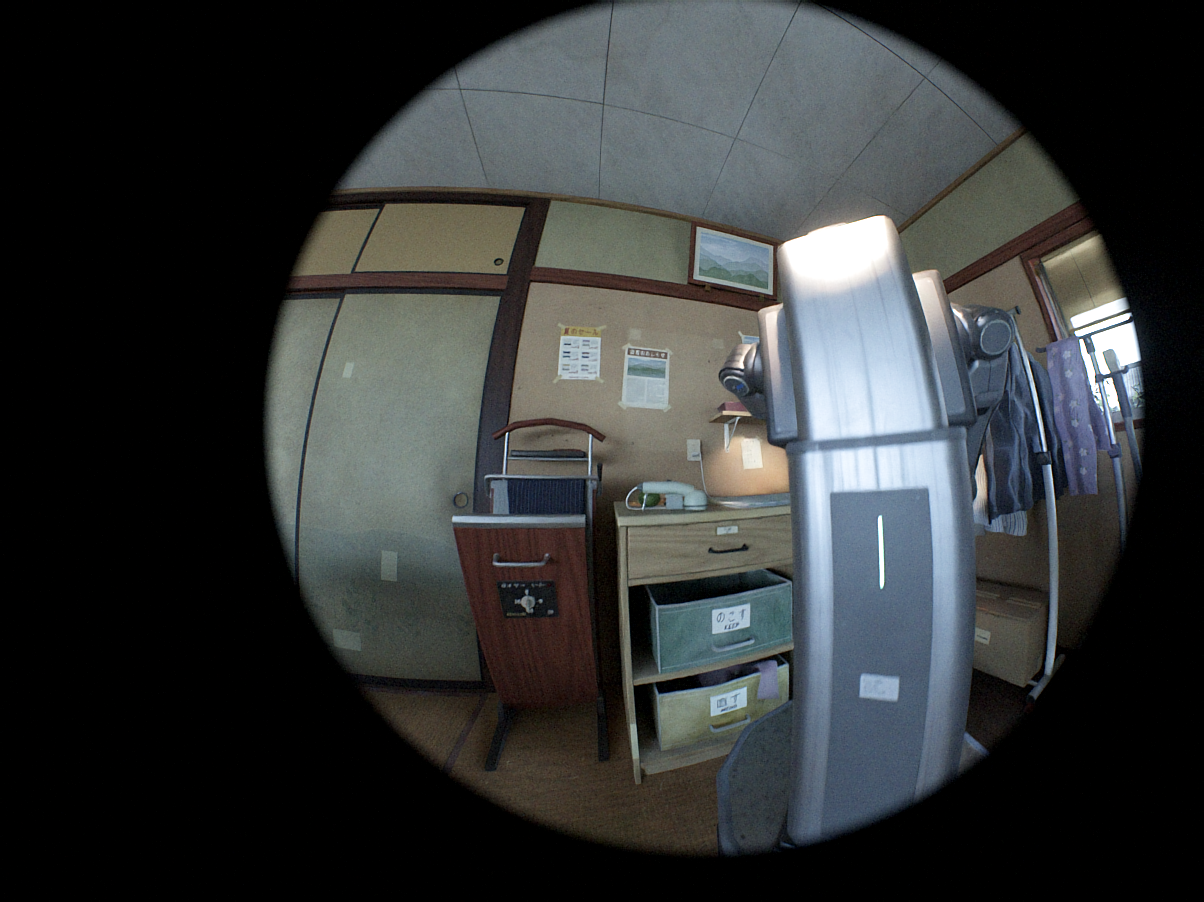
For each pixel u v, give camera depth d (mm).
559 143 1069
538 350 1202
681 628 708
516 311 1187
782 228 1680
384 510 890
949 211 1264
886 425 348
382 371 970
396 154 899
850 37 660
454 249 1152
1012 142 869
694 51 749
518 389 1147
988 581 1082
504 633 678
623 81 842
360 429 904
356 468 875
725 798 373
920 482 306
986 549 1118
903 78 766
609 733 750
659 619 695
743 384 693
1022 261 953
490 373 1108
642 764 584
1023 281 974
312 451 812
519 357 1170
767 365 566
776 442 539
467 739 618
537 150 1083
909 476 313
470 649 895
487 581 643
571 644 746
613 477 1208
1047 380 879
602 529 1153
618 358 1311
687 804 508
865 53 705
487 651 670
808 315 420
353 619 756
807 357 412
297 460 802
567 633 736
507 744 638
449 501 988
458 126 877
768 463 1451
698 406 1390
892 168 1191
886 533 314
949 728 231
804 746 303
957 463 292
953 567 273
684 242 1555
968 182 1129
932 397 326
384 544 866
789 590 834
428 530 939
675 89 891
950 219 1267
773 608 807
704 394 1412
